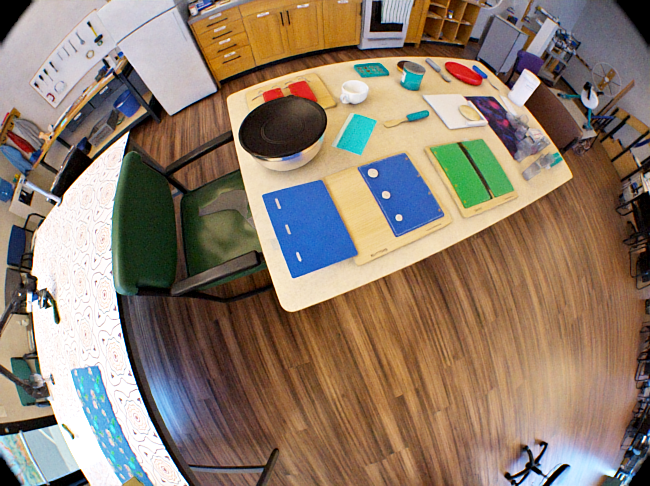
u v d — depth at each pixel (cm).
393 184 55.8
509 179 56.0
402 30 157.9
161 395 108.5
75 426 32.3
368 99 67.0
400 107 65.7
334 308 121.8
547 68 183.2
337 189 56.5
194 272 82.5
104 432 34.4
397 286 123.2
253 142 49.5
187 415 105.3
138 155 60.7
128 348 45.7
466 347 111.1
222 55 142.2
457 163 57.2
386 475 90.5
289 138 50.0
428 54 187.6
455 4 130.4
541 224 127.6
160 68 114.6
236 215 87.6
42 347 42.2
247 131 50.4
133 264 50.4
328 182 57.1
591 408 68.2
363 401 107.3
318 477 92.7
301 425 104.5
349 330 118.4
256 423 105.0
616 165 139.4
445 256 126.0
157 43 90.2
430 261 125.7
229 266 62.8
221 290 126.8
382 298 121.9
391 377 110.2
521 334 108.8
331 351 115.9
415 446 95.9
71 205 61.2
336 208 54.5
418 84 64.9
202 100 175.8
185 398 108.8
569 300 109.3
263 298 124.7
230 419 105.5
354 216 54.4
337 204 55.4
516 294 116.3
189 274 84.4
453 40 185.2
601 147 158.9
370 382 110.2
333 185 56.8
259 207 57.7
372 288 123.6
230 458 96.7
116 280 44.0
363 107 65.9
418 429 99.4
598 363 84.1
